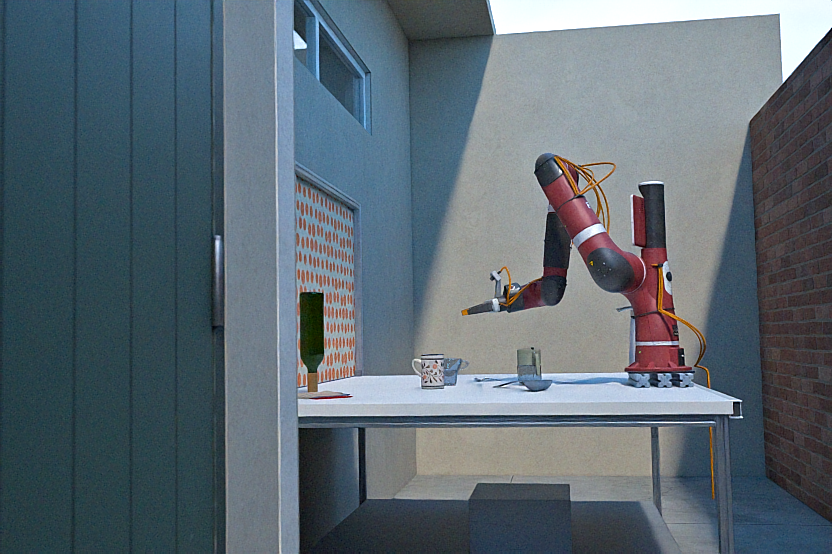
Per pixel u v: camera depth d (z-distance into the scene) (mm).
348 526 3418
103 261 825
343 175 4324
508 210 6180
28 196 711
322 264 3510
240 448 1148
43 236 730
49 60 746
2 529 666
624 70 6113
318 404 2357
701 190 5980
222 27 1133
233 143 1156
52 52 751
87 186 801
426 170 6291
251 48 1236
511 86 6231
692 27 6058
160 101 954
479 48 6285
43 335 726
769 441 5662
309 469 3602
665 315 2892
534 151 6177
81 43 798
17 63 702
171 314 964
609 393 2548
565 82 6172
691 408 2209
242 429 1157
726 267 5922
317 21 4072
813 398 4634
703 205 5972
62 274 756
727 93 5993
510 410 2278
